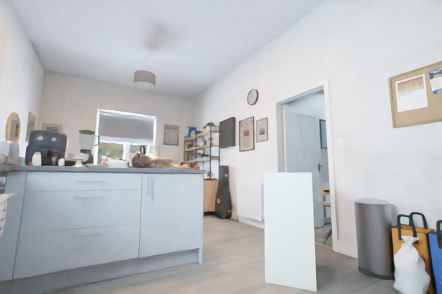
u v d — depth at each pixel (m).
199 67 4.721
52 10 3.093
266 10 3.054
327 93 2.733
